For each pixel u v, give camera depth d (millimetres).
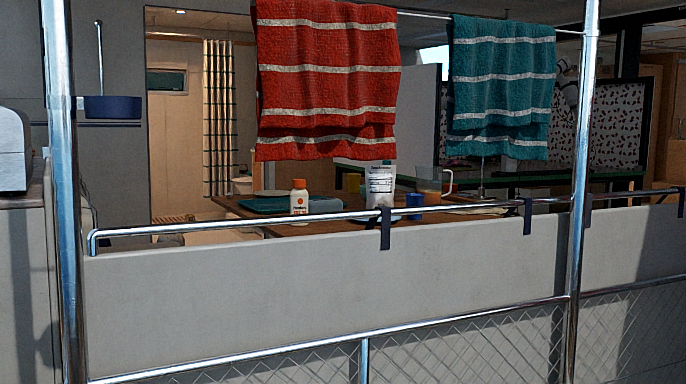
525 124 1436
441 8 4876
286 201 2559
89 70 4039
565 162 4552
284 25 1129
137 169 4270
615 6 4683
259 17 1115
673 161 6079
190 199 6431
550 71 1475
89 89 4054
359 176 2882
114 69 4111
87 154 4103
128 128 4205
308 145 1228
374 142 1300
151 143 6164
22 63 4185
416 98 3247
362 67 1235
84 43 4003
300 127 1189
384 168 2370
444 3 4659
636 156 3983
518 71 1426
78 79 4015
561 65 3632
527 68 1424
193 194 6439
